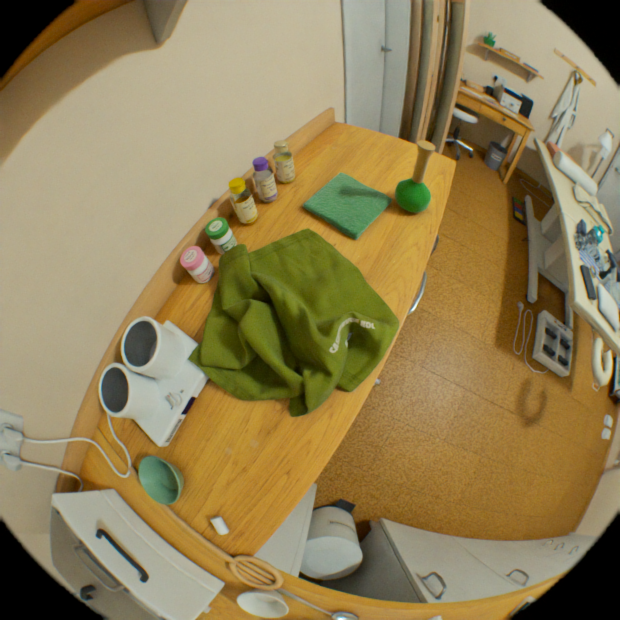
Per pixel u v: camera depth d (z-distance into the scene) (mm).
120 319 393
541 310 1231
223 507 300
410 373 1198
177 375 374
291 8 274
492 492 818
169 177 362
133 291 402
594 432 701
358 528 868
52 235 204
